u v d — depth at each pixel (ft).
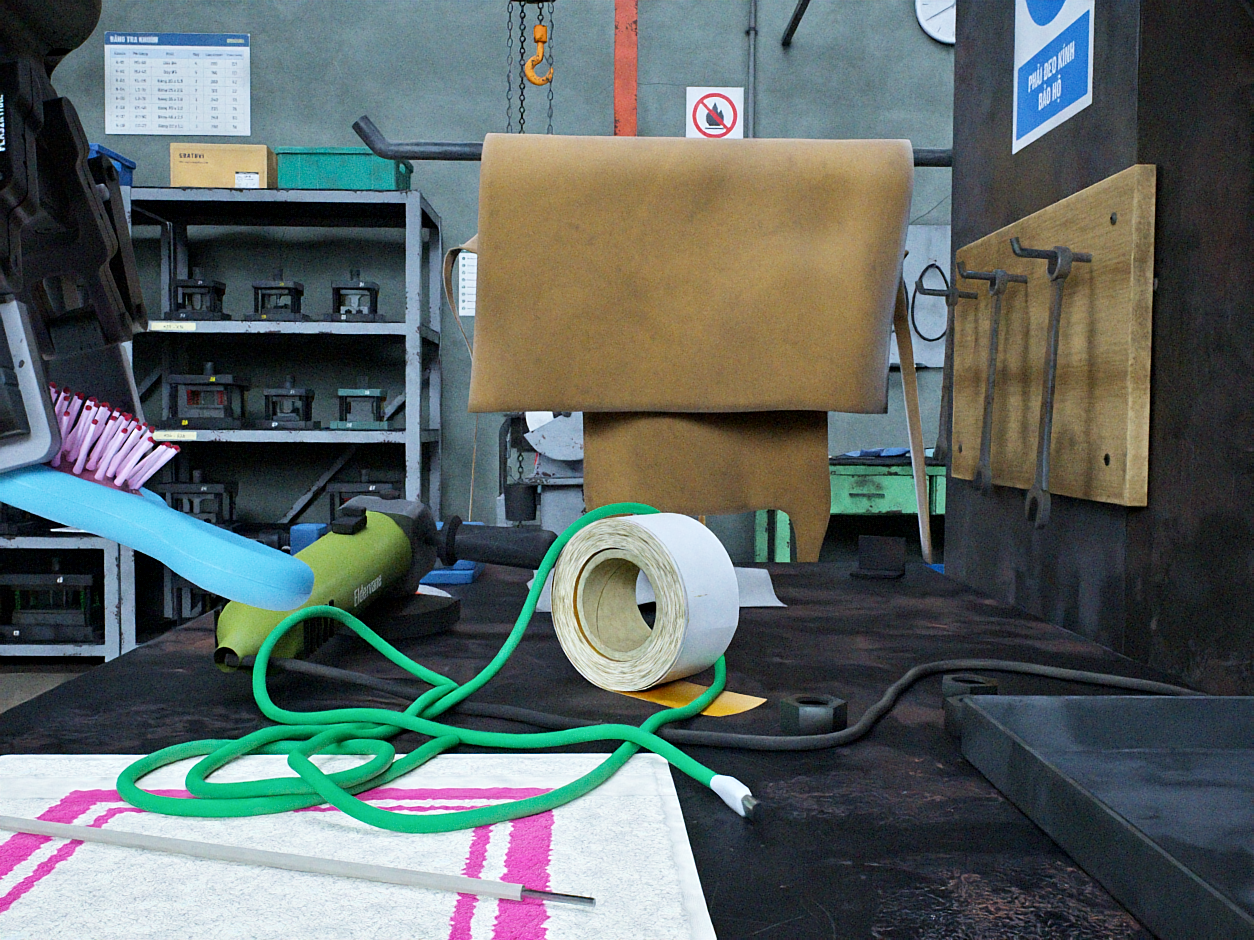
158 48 16.312
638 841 1.476
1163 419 2.937
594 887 1.330
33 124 0.988
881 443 16.794
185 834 1.487
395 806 1.601
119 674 2.468
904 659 2.693
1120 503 3.033
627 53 11.976
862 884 1.381
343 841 1.467
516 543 2.899
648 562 2.288
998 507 4.156
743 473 5.159
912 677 2.417
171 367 16.195
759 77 16.524
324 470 16.641
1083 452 3.269
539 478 9.803
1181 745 1.916
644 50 16.473
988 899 1.340
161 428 14.404
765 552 16.366
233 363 16.546
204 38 16.320
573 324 4.825
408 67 16.413
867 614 3.319
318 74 16.391
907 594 3.711
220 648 2.269
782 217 4.808
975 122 4.447
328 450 16.629
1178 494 2.857
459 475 16.685
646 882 1.345
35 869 1.369
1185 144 2.836
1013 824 1.592
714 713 2.171
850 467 14.393
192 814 1.538
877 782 1.772
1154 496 2.981
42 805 1.593
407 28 16.389
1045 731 1.911
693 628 2.261
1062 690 2.394
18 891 1.305
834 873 1.414
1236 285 2.602
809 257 4.809
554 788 1.685
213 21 16.328
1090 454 3.222
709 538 2.386
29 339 0.920
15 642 14.506
